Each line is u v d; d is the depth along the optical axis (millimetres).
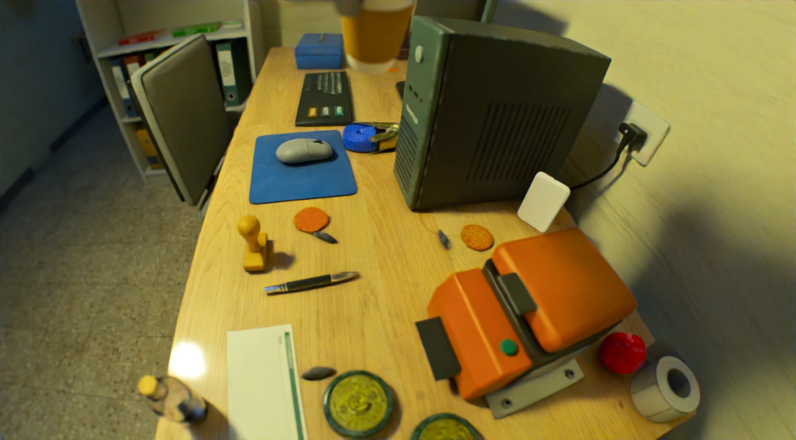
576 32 514
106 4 1115
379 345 346
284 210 505
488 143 438
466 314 298
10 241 1257
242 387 298
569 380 303
